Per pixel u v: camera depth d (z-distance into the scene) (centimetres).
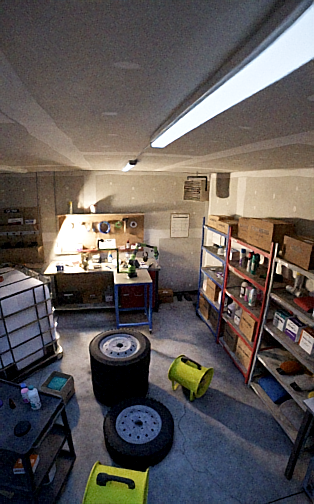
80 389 264.7
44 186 411.1
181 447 200.2
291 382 211.3
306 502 162.1
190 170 404.1
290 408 212.7
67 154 197.5
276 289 246.6
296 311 198.9
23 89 57.2
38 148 156.7
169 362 321.2
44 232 433.0
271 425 220.1
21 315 259.5
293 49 30.7
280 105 66.8
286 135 104.1
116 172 433.2
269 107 69.7
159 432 196.3
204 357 331.9
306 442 191.1
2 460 143.2
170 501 159.5
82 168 372.5
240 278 375.6
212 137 125.1
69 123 96.2
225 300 362.5
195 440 207.2
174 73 51.3
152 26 34.5
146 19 32.9
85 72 50.1
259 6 30.1
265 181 304.0
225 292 334.5
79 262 447.0
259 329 256.4
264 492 165.8
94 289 479.8
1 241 416.3
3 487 129.9
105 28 34.9
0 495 151.9
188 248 504.8
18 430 130.0
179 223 484.5
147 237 479.6
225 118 87.1
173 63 46.4
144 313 437.1
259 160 207.8
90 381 279.0
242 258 307.8
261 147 142.4
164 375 296.3
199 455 192.6
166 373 300.0
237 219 381.8
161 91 63.0
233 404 249.2
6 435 128.4
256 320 260.5
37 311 275.6
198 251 511.7
